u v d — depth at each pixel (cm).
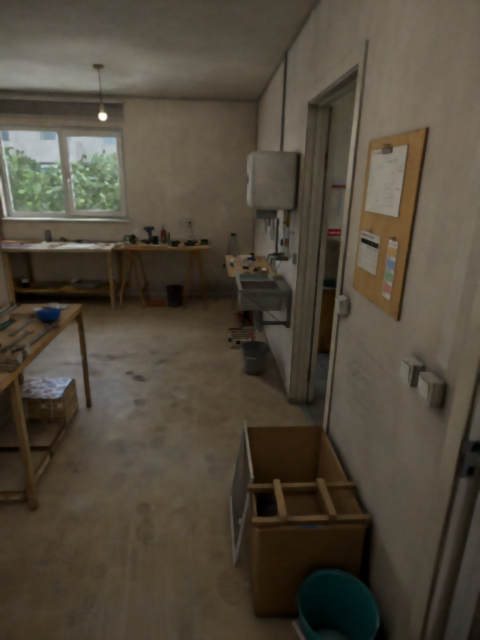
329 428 214.5
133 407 312.7
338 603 158.1
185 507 218.9
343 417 191.6
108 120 525.5
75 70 399.4
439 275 110.9
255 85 445.5
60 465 249.2
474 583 113.8
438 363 111.5
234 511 216.9
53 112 516.4
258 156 279.8
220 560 189.2
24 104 514.7
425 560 117.1
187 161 546.2
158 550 193.7
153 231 572.4
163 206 562.6
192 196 560.7
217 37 297.3
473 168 96.8
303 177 269.4
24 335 231.1
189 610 167.5
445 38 108.6
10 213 562.2
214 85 449.1
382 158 144.3
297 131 291.4
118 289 563.1
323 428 213.4
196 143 539.9
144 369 374.7
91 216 569.5
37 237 566.1
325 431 217.9
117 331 465.8
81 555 190.8
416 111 123.4
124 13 258.0
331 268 424.4
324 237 281.9
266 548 154.0
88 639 156.9
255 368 364.4
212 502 222.6
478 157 94.8
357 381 173.0
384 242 143.5
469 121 98.4
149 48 325.8
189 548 195.1
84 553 191.8
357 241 172.5
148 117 527.0
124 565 186.2
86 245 536.7
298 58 288.1
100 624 162.0
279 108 367.4
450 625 116.8
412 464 126.3
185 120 530.6
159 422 294.1
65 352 408.1
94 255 578.2
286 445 218.0
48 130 533.0
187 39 302.9
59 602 170.1
